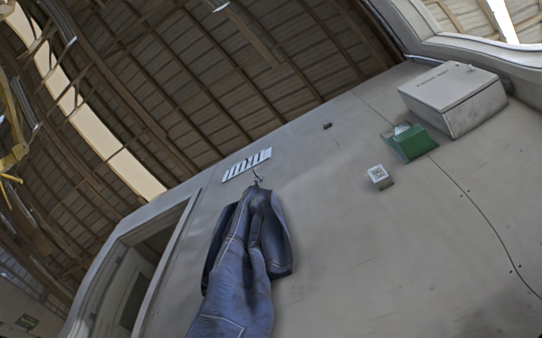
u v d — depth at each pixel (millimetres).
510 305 341
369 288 691
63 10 2588
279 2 3204
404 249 737
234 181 1964
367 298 665
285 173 1618
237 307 750
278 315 775
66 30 2558
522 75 672
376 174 1037
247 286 891
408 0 1442
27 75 4455
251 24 3492
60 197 5611
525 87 718
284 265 943
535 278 347
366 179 1135
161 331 948
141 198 4006
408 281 636
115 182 5857
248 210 1312
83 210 5830
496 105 900
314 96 3927
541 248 383
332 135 1699
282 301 821
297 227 1125
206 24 3618
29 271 5169
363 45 3302
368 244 837
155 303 1166
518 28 1799
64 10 2591
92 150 5479
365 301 660
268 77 3924
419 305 548
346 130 1647
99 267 2022
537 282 339
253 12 3371
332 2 2678
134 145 5457
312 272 868
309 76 3765
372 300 650
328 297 742
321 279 820
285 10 3260
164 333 928
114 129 5342
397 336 499
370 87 2059
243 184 1827
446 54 1388
